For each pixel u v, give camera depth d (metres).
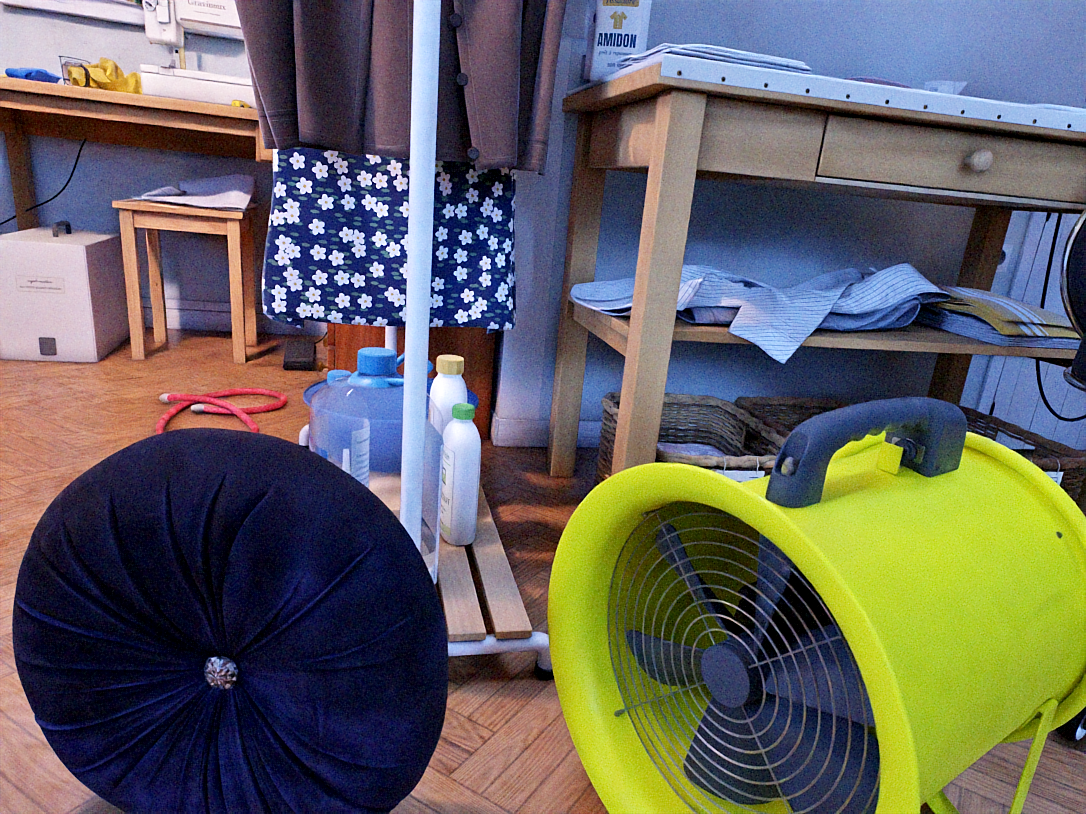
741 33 1.647
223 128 2.103
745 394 1.992
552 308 1.794
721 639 0.865
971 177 1.226
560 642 0.754
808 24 1.645
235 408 1.870
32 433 1.662
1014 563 0.665
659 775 0.730
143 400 1.949
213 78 2.145
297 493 0.601
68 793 0.760
